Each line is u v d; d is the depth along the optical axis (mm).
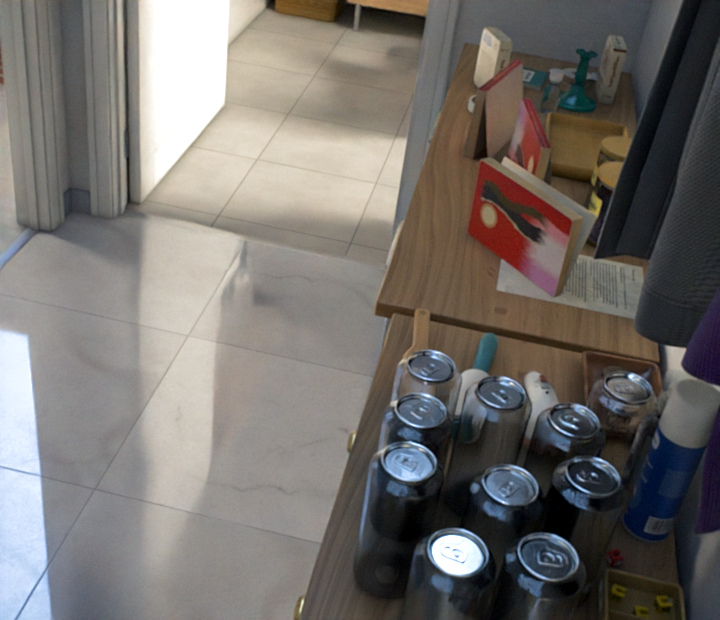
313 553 2093
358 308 2877
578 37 2535
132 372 2515
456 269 1576
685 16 913
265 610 1958
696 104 946
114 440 2304
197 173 3451
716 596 993
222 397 2477
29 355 2522
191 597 1962
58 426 2320
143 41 2937
